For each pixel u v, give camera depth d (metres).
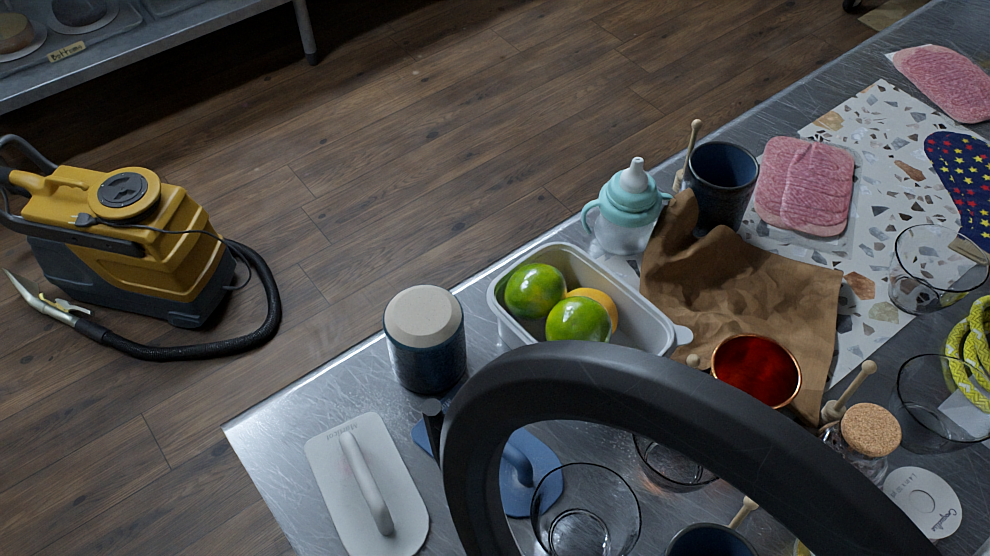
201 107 2.435
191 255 1.776
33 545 1.585
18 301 1.972
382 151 2.301
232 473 1.677
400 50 2.607
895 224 0.914
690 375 0.268
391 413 0.769
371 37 2.654
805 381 0.776
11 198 2.198
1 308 1.958
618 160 2.266
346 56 2.590
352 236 2.095
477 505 0.398
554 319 0.729
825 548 0.246
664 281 0.841
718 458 0.259
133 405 1.783
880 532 0.235
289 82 2.508
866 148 0.995
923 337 0.817
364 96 2.460
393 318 0.722
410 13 2.740
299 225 2.122
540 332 0.826
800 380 0.671
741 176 0.878
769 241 0.900
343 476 0.723
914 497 0.670
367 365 0.804
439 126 2.367
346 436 0.709
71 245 1.736
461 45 2.620
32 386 1.817
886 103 1.050
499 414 0.335
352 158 2.284
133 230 1.663
